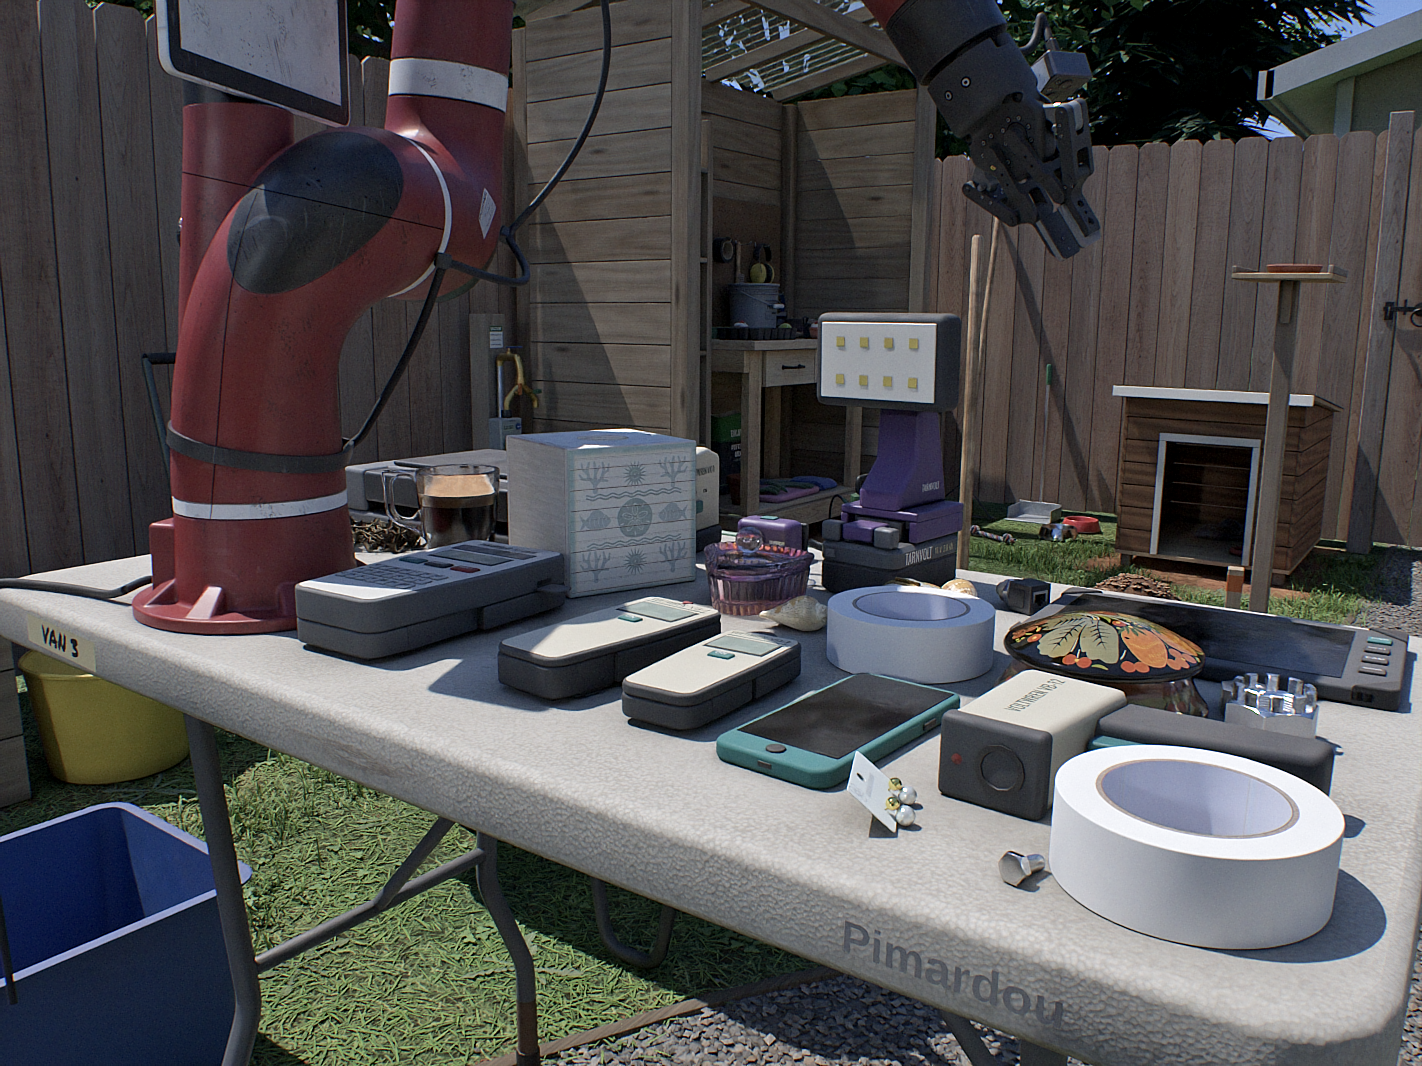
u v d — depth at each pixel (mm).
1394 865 487
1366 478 4724
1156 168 5114
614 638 723
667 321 3724
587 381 3970
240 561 854
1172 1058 400
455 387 4008
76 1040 1241
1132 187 5189
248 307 801
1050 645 662
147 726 2338
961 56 840
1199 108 21652
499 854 2059
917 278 5075
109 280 2965
